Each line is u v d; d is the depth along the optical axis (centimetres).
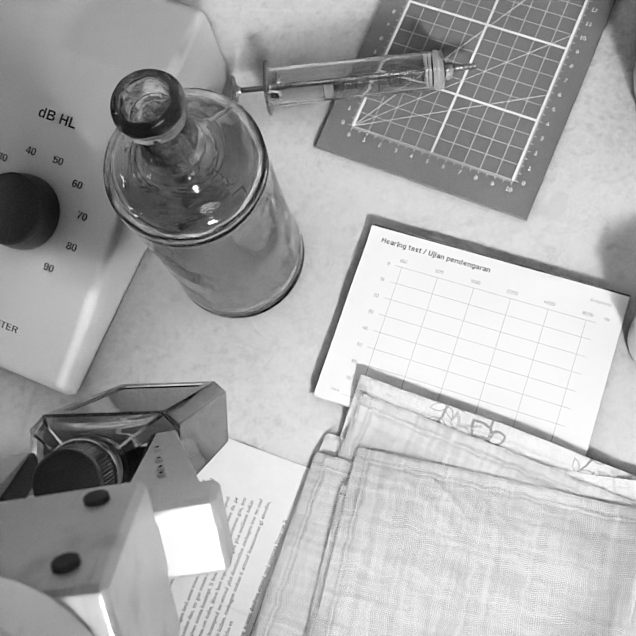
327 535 48.8
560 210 52.6
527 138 53.6
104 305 51.4
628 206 52.2
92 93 50.0
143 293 54.2
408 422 49.7
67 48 50.4
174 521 23.2
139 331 53.7
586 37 54.8
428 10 56.5
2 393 53.7
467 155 53.7
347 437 50.2
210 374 52.5
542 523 47.5
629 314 50.6
